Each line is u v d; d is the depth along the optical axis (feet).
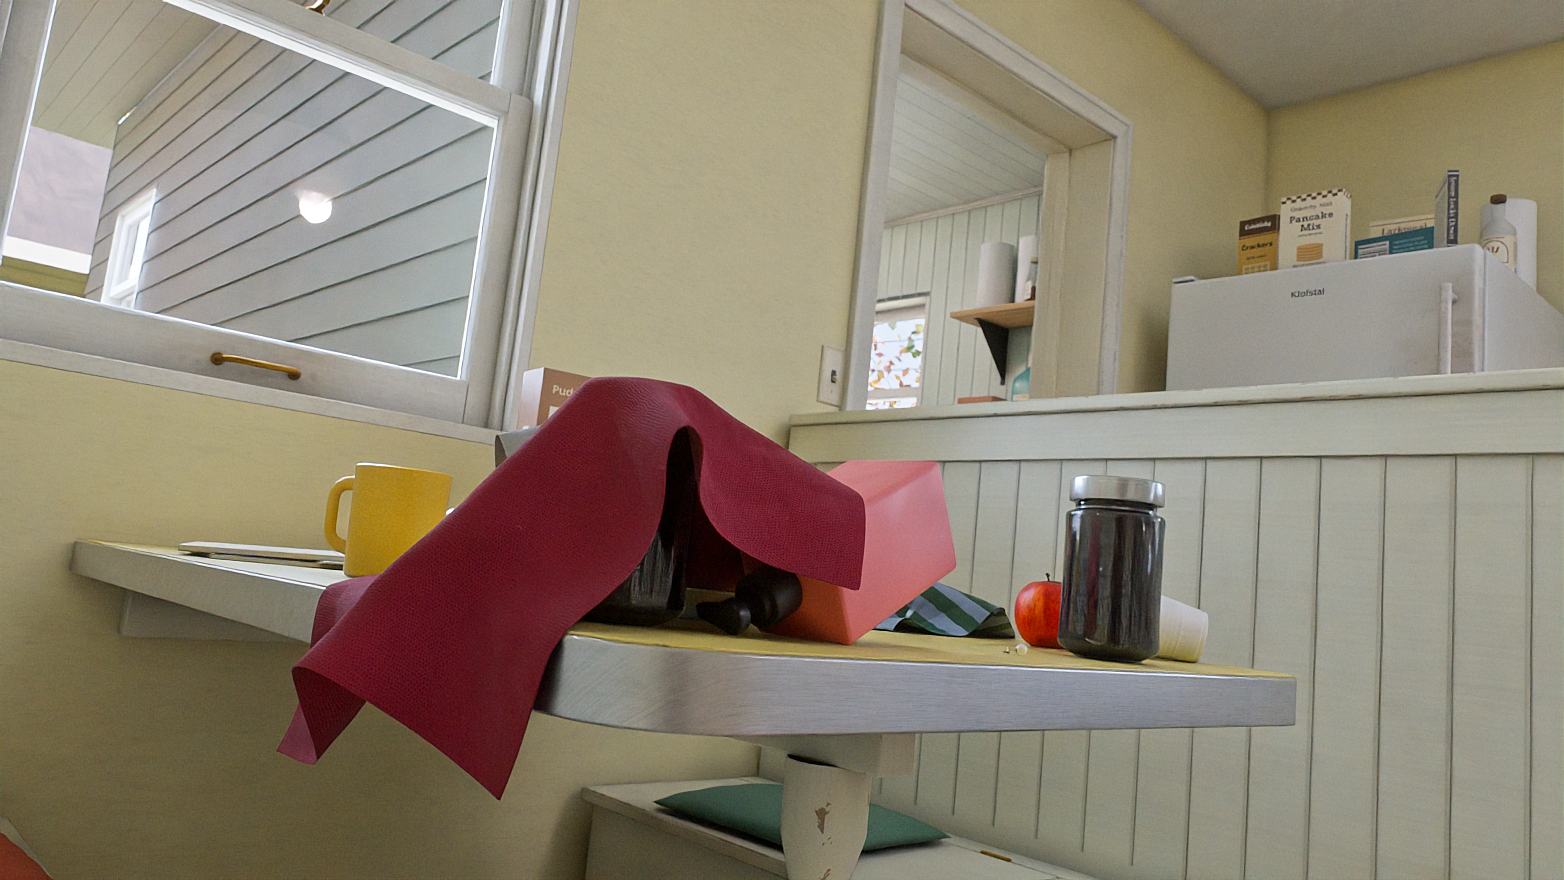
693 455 1.977
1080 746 5.116
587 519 1.969
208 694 4.690
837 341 7.317
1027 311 12.984
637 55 6.315
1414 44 10.287
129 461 4.525
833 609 2.187
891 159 13.512
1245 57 10.834
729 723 1.706
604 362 6.087
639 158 6.297
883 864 4.781
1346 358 8.358
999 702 2.150
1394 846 4.116
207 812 4.670
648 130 6.347
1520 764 3.878
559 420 2.097
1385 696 4.226
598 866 5.727
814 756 2.842
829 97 7.354
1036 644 3.302
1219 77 11.132
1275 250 9.778
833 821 2.765
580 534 1.953
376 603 1.903
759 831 4.917
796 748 2.893
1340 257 8.880
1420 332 8.011
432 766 5.339
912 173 13.889
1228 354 9.046
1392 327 8.157
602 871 5.695
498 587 1.934
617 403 2.067
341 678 1.832
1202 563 4.844
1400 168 10.791
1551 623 3.884
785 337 7.004
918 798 5.732
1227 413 4.852
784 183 7.049
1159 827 4.778
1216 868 4.573
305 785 4.941
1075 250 9.797
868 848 4.875
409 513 3.122
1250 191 11.502
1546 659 3.876
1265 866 4.435
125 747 4.477
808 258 7.167
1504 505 4.050
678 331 6.437
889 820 5.149
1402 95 10.899
